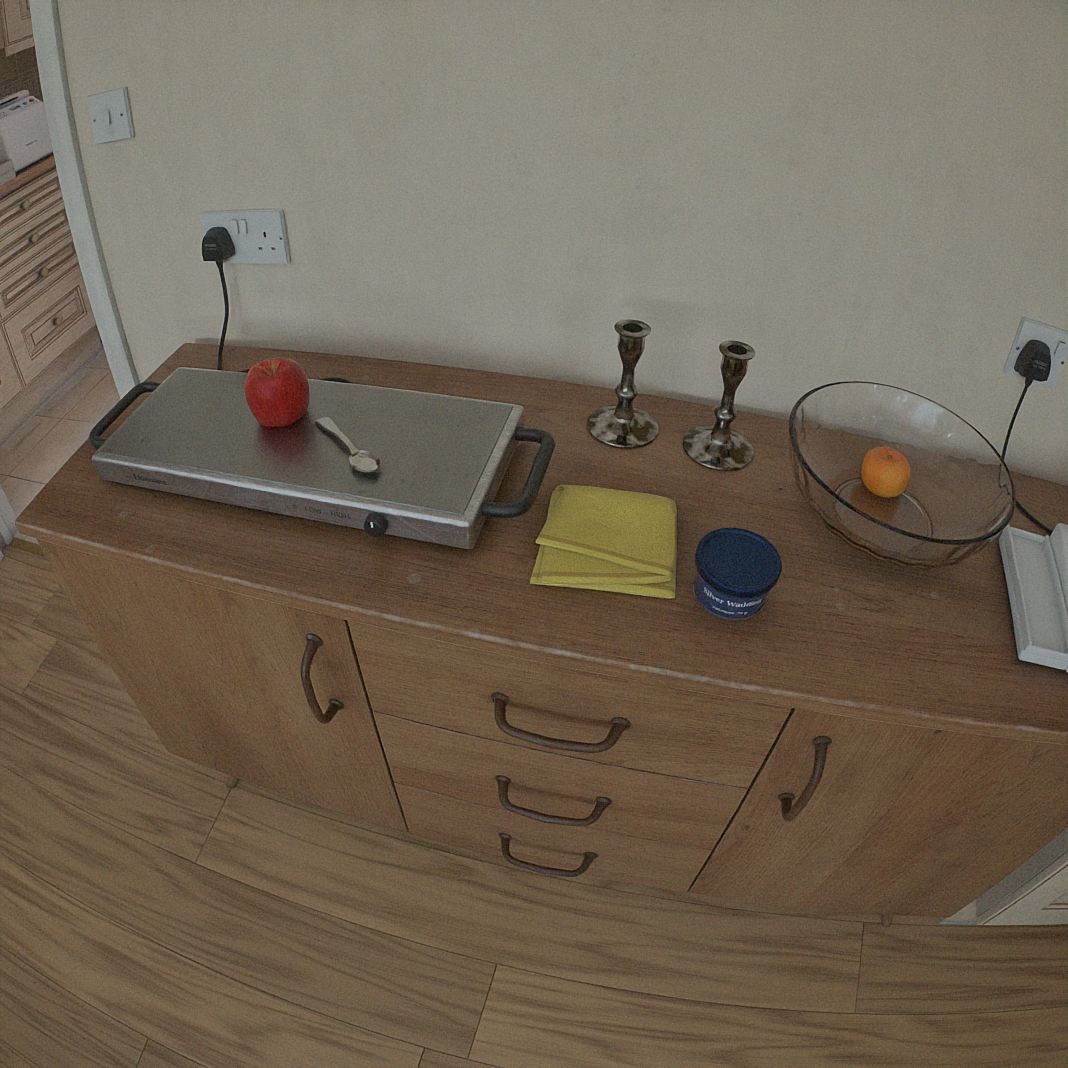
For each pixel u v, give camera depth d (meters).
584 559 0.745
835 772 0.735
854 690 0.639
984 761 0.665
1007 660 0.653
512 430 0.833
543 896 1.262
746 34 0.634
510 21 0.686
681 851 0.951
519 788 0.921
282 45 0.748
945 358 0.829
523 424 0.876
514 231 0.880
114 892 1.205
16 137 1.836
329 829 1.350
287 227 0.943
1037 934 1.092
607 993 1.122
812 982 1.106
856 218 0.747
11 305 2.080
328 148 0.847
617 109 0.737
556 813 0.948
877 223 0.742
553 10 0.667
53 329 2.331
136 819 1.329
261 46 0.752
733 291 0.861
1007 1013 0.983
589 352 0.978
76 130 0.872
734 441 0.880
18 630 1.669
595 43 0.686
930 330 0.811
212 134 0.855
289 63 0.766
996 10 0.507
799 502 0.823
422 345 1.035
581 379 1.011
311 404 0.868
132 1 0.711
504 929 1.215
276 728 0.992
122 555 0.769
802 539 0.780
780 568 0.681
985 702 0.619
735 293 0.862
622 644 0.683
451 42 0.718
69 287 2.353
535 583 0.735
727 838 0.895
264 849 1.310
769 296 0.851
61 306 2.346
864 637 0.683
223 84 0.798
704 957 1.163
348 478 0.769
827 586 0.731
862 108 0.652
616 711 0.745
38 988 1.023
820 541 0.778
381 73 0.761
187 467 0.788
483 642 0.695
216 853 1.294
